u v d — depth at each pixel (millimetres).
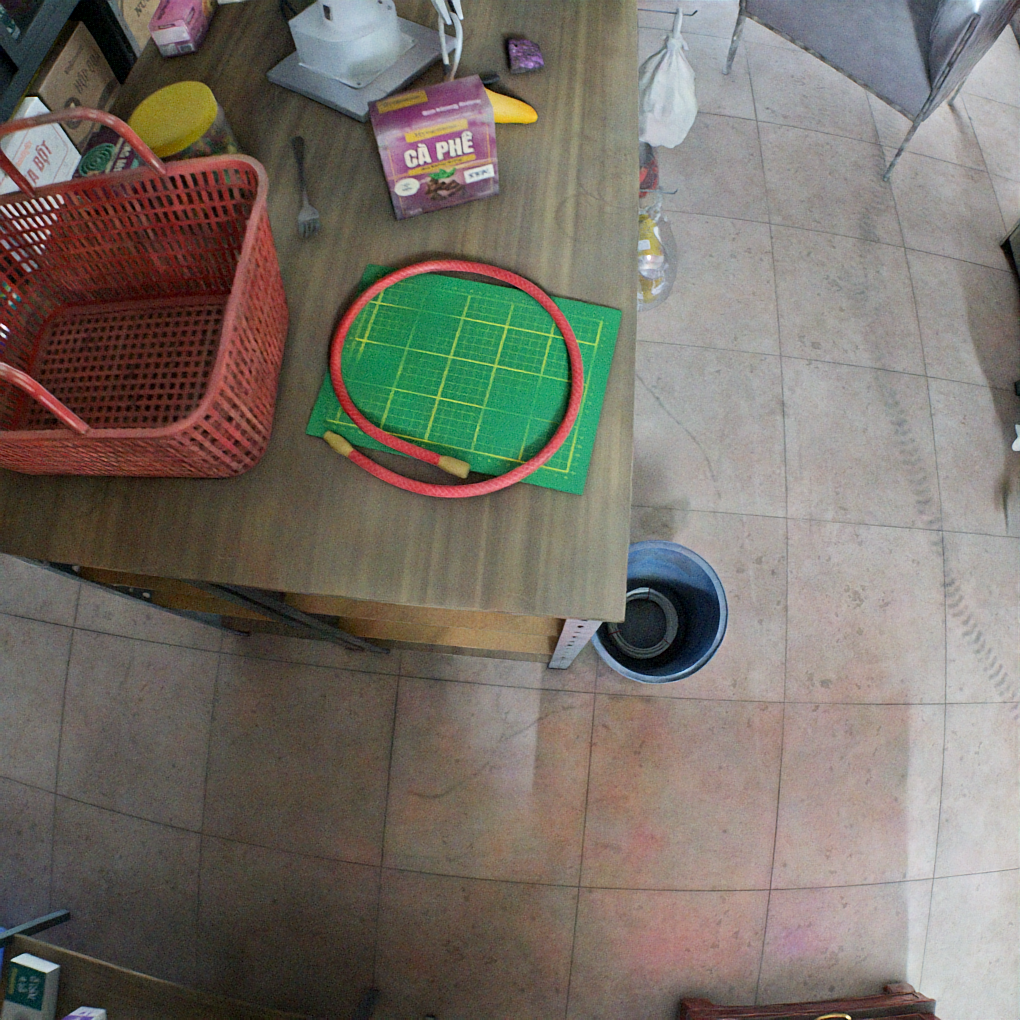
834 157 2090
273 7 987
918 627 1675
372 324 800
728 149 2088
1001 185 2087
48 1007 1178
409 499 747
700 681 1650
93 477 758
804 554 1731
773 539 1742
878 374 1867
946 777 1566
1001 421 1830
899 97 1760
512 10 964
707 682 1649
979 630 1668
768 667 1656
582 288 815
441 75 920
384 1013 1432
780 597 1702
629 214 845
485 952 1479
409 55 915
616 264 824
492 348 790
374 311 805
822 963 1448
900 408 1839
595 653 1672
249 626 1592
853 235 1999
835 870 1515
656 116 1196
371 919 1500
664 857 1538
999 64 2291
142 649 1674
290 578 725
